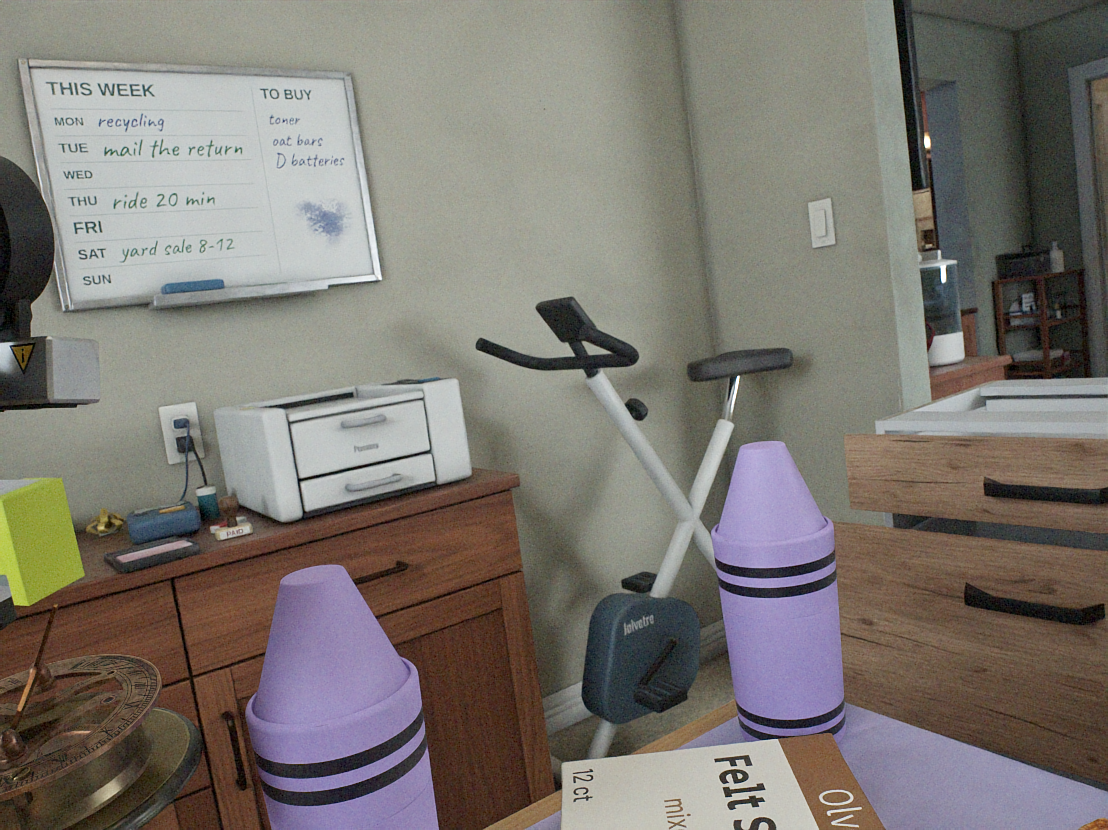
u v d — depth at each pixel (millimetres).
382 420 1413
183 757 337
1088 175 4941
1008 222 5095
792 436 2306
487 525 1526
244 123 1709
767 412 2366
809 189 2122
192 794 1247
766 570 514
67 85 1528
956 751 511
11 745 300
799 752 467
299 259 1777
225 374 1705
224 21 1693
